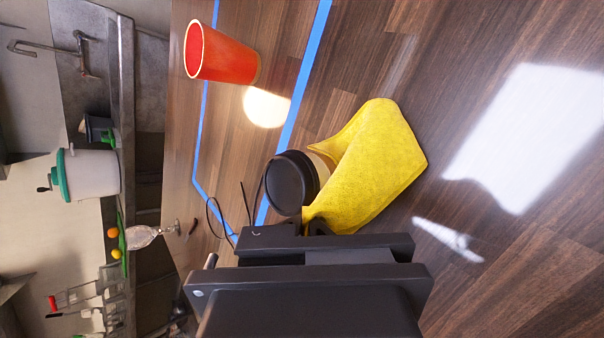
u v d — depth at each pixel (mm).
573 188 140
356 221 161
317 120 289
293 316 78
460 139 180
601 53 129
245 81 365
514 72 155
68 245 1791
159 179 2001
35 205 1516
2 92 1173
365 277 85
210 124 534
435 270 202
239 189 456
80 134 1445
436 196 196
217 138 512
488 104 166
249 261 108
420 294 88
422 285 85
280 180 192
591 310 139
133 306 1684
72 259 1870
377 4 220
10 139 1280
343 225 160
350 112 252
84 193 1255
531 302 158
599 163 132
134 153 1160
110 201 1801
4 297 1539
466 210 181
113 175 1316
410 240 98
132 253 1429
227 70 326
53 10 1120
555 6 139
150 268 2485
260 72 369
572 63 136
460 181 183
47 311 1967
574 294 144
